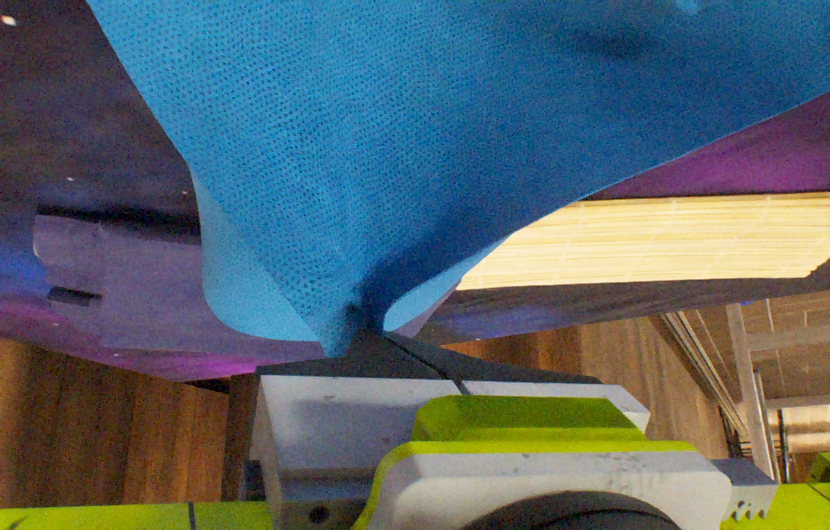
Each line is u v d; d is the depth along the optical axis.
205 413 3.844
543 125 0.231
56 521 0.096
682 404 3.103
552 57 0.244
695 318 3.016
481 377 0.145
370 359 0.149
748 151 0.346
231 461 2.037
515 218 0.202
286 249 0.181
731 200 0.385
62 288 0.529
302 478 0.100
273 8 0.195
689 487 0.101
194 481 3.685
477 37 0.233
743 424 5.685
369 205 0.212
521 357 1.699
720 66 0.244
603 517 0.089
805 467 7.427
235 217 0.178
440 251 0.204
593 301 0.561
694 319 3.030
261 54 0.194
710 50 0.248
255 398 0.127
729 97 0.235
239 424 2.068
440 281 0.234
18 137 0.332
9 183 0.375
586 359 1.677
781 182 0.376
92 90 0.298
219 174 0.180
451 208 0.215
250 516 0.104
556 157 0.221
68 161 0.353
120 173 0.365
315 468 0.100
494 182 0.218
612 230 0.414
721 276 0.482
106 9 0.174
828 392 4.522
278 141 0.193
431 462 0.089
